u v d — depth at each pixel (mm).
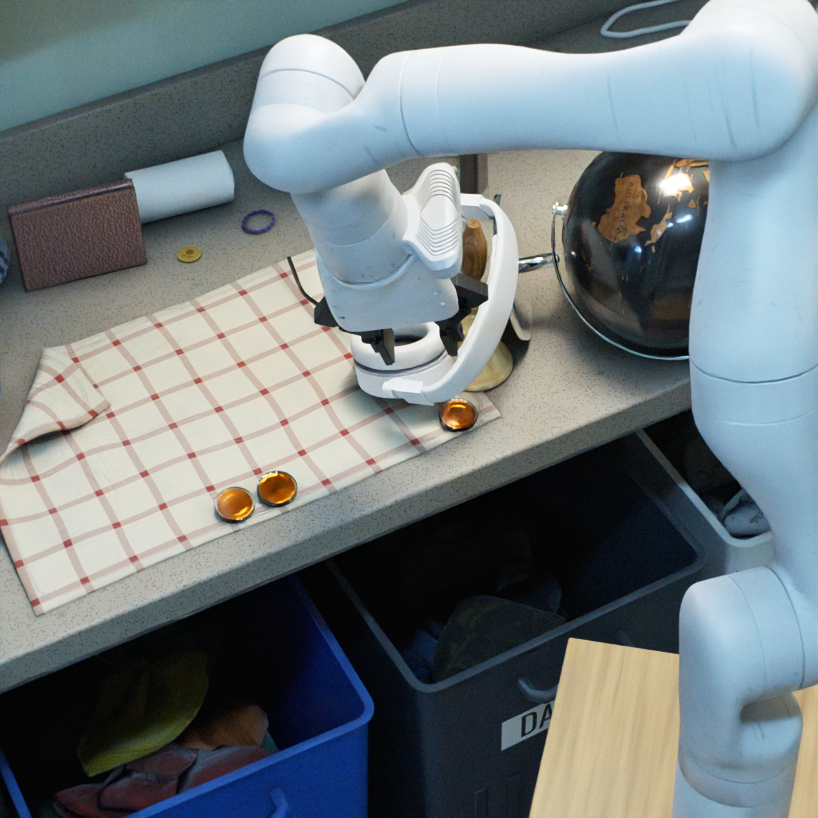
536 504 2528
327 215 1451
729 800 1535
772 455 1354
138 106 2054
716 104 1225
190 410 1850
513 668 2117
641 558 2313
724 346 1326
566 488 2432
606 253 1781
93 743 2201
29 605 1691
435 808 2229
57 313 1952
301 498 1767
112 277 1988
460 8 2179
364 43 2145
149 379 1881
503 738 2196
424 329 1825
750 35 1208
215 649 2338
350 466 1793
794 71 1210
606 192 1786
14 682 1672
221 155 2038
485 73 1301
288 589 2188
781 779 1531
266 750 2349
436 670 2268
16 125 2020
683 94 1231
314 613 2138
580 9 2263
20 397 1870
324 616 2314
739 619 1427
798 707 1534
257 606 2342
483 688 2112
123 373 1888
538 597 2458
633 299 1785
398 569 2328
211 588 1719
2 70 1974
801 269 1320
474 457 1800
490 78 1298
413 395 1771
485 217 1830
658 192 1761
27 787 2337
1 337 1930
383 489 1775
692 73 1223
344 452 1806
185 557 1725
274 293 1962
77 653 1687
